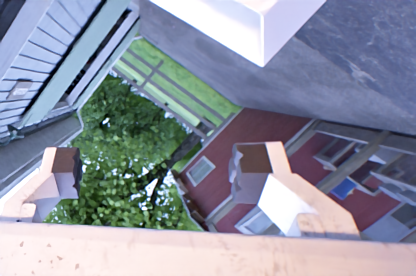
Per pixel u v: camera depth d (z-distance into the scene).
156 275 0.101
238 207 5.622
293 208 0.118
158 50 9.227
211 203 6.129
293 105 5.278
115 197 21.566
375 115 3.522
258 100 6.645
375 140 3.705
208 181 6.979
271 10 0.275
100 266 0.107
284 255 0.095
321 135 5.080
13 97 3.361
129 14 7.136
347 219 0.105
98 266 0.108
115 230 0.115
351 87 3.309
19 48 2.662
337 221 0.105
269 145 0.130
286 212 0.122
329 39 0.638
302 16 0.346
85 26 3.966
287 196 0.118
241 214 5.633
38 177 0.150
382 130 3.757
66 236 0.117
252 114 7.506
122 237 0.112
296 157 5.233
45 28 2.860
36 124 5.308
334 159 4.709
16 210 0.140
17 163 4.471
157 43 8.550
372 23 0.512
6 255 0.119
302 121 5.375
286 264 0.094
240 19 0.403
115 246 0.110
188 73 9.258
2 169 4.040
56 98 5.136
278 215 0.126
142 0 5.760
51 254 0.114
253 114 7.454
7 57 2.704
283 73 4.269
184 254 0.103
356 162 3.771
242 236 0.103
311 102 4.552
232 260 0.098
